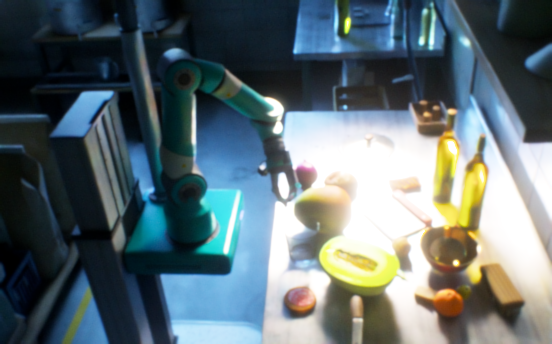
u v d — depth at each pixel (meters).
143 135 1.575
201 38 4.067
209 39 4.066
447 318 1.233
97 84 3.638
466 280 1.319
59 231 2.517
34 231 2.373
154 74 3.752
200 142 3.592
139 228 1.579
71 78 3.790
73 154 1.313
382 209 1.535
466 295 1.253
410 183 1.617
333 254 1.316
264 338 1.222
